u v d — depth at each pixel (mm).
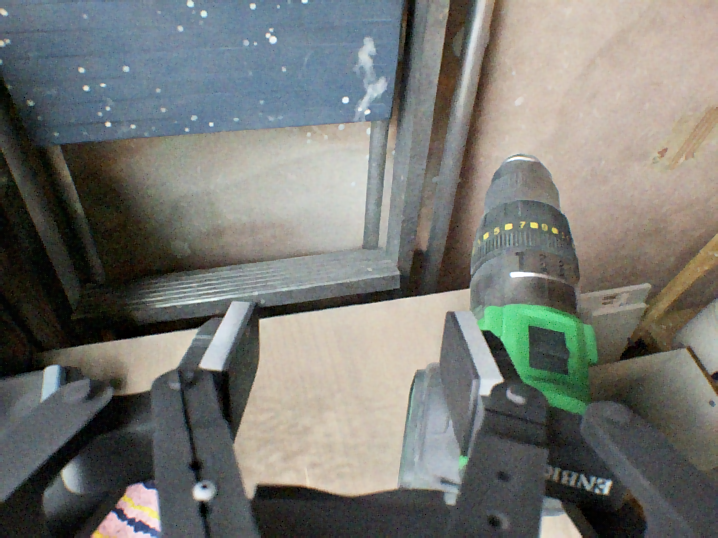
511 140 732
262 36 419
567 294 236
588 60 648
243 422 414
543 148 761
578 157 796
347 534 74
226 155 635
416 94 490
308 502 79
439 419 354
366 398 437
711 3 619
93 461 97
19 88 399
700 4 617
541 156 774
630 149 810
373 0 419
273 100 461
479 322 243
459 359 128
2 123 433
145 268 766
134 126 446
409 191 572
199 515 70
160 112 443
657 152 831
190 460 77
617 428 98
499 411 101
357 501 81
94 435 94
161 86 427
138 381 426
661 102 740
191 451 79
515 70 634
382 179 621
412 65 488
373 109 491
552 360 214
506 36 592
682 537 77
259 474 391
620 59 658
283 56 435
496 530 68
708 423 1084
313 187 715
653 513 83
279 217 747
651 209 967
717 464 1073
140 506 355
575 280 258
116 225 684
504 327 225
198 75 427
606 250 1053
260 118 470
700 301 1411
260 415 419
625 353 1441
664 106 748
